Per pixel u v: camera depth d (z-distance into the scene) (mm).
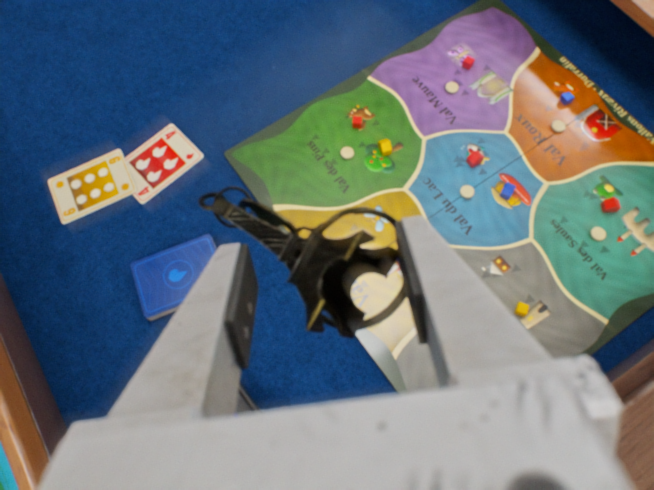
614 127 615
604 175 592
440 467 57
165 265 569
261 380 528
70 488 62
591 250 560
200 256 571
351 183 604
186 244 577
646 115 621
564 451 56
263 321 551
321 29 694
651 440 403
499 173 600
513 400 63
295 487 58
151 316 549
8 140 652
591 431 57
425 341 120
